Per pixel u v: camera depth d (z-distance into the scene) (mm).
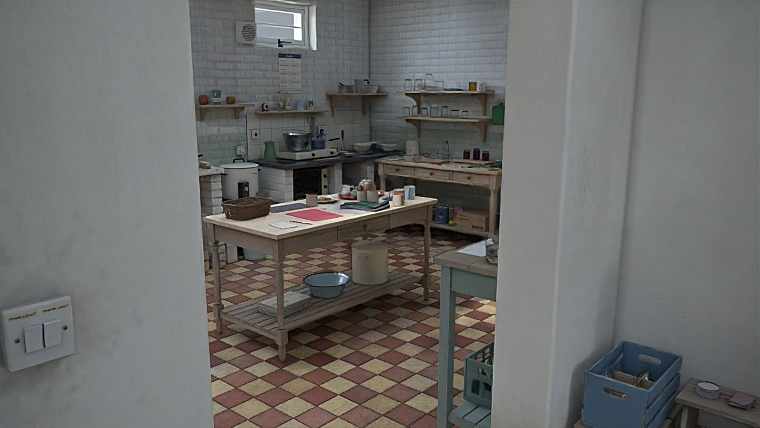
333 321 4210
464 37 6352
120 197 916
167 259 989
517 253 2247
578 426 2356
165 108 950
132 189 928
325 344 3832
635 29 2379
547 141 2101
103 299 918
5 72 779
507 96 2175
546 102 2082
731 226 2325
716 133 2310
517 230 2232
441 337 2710
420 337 3944
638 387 2202
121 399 963
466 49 6360
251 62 6004
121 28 882
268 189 5987
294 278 5159
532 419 2316
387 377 3398
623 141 2449
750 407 2245
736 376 2395
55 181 843
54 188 843
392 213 4152
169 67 946
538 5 2047
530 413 2317
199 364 1064
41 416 873
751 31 2186
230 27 5768
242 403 3112
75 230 872
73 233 871
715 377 2447
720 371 2431
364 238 4934
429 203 4402
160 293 988
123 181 916
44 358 839
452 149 6668
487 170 5745
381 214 4015
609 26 2187
